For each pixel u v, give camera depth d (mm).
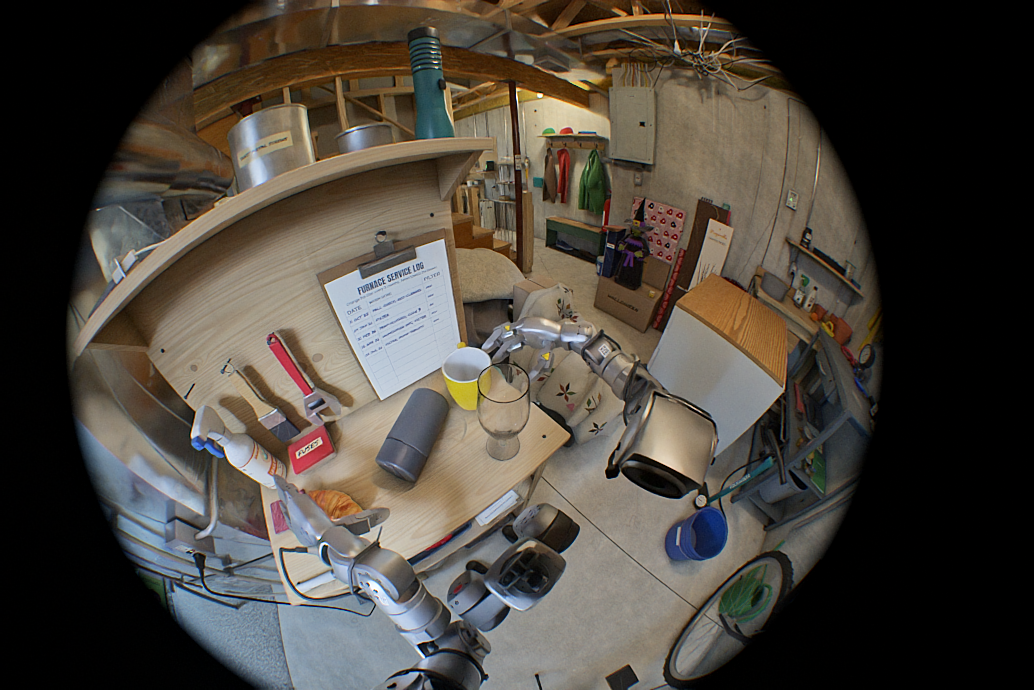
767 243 819
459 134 3818
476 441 435
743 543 466
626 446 152
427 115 233
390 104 1711
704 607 310
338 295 343
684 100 755
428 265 418
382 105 1614
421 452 367
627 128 1219
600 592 602
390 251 362
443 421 437
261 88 508
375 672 325
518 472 381
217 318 239
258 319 290
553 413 1151
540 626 532
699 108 707
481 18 477
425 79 196
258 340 303
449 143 227
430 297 455
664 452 117
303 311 338
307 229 282
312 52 527
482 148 253
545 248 3421
